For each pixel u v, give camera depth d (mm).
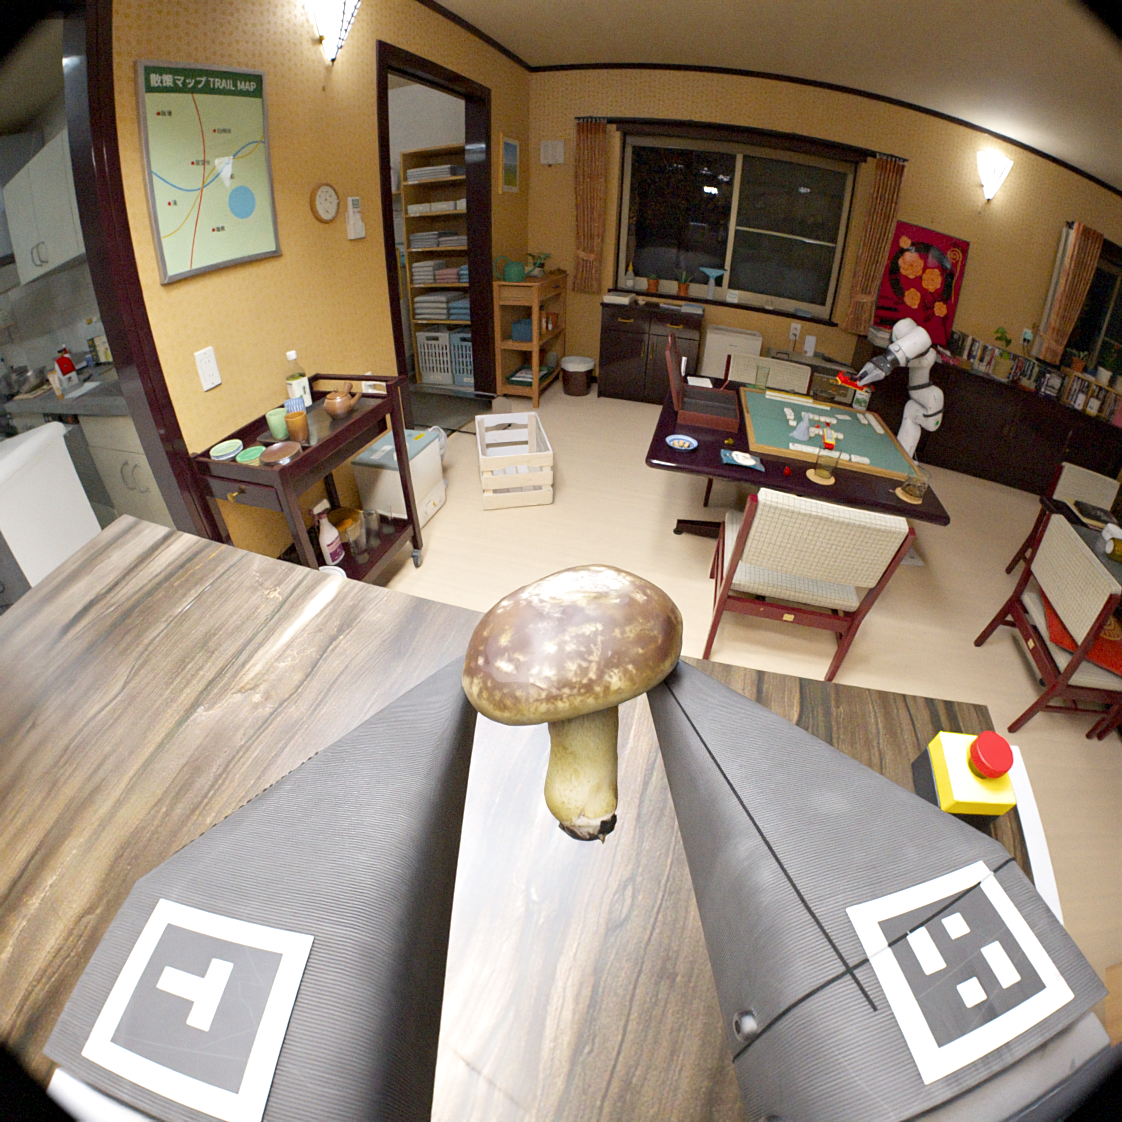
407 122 2795
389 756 62
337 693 426
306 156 1220
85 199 661
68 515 1073
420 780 58
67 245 1204
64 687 379
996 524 2353
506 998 237
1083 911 721
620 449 2799
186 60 670
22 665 388
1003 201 2033
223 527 1316
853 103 2045
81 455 1494
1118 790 981
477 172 2366
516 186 2759
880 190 2225
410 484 1705
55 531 995
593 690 70
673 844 328
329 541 1582
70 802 283
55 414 1396
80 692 379
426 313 3371
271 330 1364
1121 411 2189
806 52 1654
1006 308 2433
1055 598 1147
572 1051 210
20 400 1513
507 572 1902
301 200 1283
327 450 1247
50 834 253
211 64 729
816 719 415
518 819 343
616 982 247
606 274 3231
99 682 394
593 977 250
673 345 1738
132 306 859
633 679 72
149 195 772
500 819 342
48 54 670
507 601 82
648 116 2480
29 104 916
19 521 829
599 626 73
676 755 72
